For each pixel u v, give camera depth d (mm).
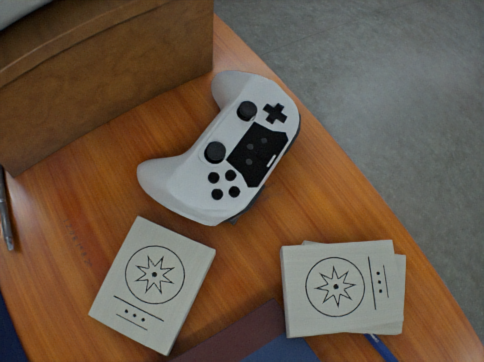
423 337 322
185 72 412
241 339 298
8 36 259
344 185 386
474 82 1541
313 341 319
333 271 313
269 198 375
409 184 1267
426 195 1254
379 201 381
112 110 390
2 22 233
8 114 294
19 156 346
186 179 324
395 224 371
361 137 1334
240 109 345
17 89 280
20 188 360
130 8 281
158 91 412
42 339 298
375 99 1417
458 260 1155
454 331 324
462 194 1267
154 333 298
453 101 1464
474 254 1167
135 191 369
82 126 379
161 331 299
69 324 308
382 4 1717
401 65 1520
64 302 316
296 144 403
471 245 1181
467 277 1130
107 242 345
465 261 1155
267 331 302
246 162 341
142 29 322
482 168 1326
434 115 1415
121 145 389
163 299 311
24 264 327
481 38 1728
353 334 322
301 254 318
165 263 324
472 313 1073
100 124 395
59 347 297
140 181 347
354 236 363
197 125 405
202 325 320
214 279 338
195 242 334
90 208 358
